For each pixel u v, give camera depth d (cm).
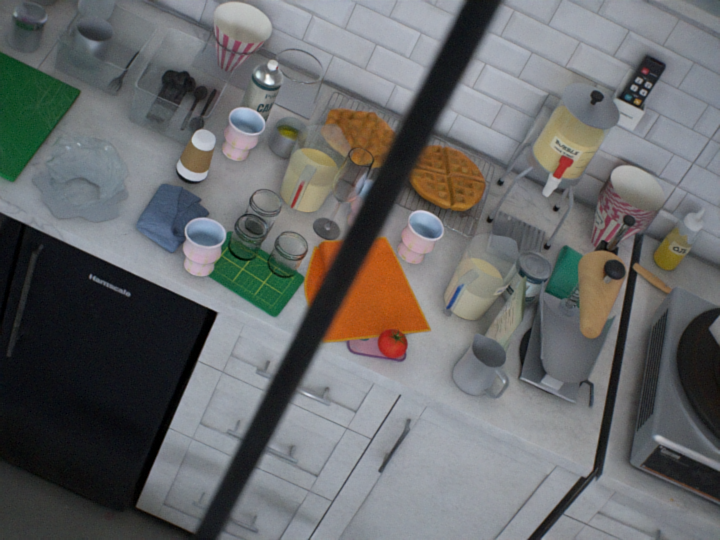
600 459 277.3
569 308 293.7
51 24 300.5
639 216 299.6
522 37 296.5
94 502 335.0
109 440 311.8
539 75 301.8
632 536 285.4
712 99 293.9
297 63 316.9
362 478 295.5
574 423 277.7
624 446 278.3
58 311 286.3
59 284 280.5
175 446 305.4
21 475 332.8
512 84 305.3
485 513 293.8
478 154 321.0
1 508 325.3
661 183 312.4
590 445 275.4
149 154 285.5
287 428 291.9
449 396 271.3
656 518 279.6
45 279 280.6
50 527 326.6
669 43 287.7
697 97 294.9
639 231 323.5
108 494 326.6
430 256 294.0
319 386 280.2
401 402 275.9
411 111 21.6
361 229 23.4
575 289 290.8
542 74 301.4
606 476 271.8
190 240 262.1
